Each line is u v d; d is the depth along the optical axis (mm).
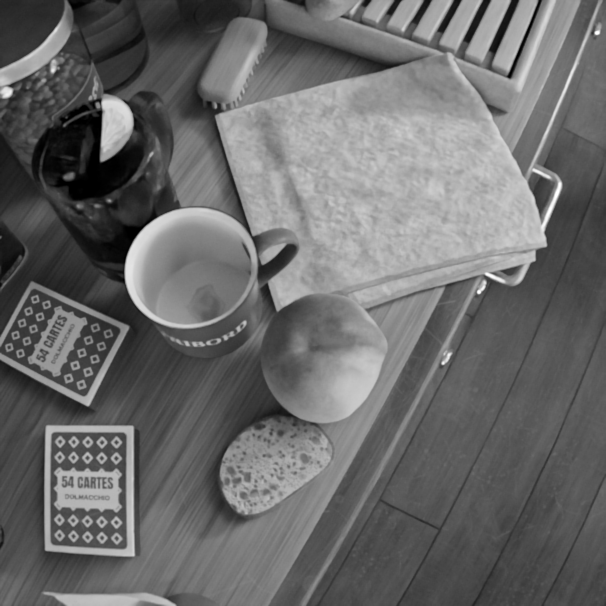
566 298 1444
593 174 1553
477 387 1381
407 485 1316
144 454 471
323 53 589
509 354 1403
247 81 578
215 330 438
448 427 1354
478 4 565
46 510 438
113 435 456
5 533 449
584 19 611
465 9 561
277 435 460
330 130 549
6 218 538
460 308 505
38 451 471
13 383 489
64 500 440
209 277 513
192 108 570
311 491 461
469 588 1240
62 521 435
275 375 428
